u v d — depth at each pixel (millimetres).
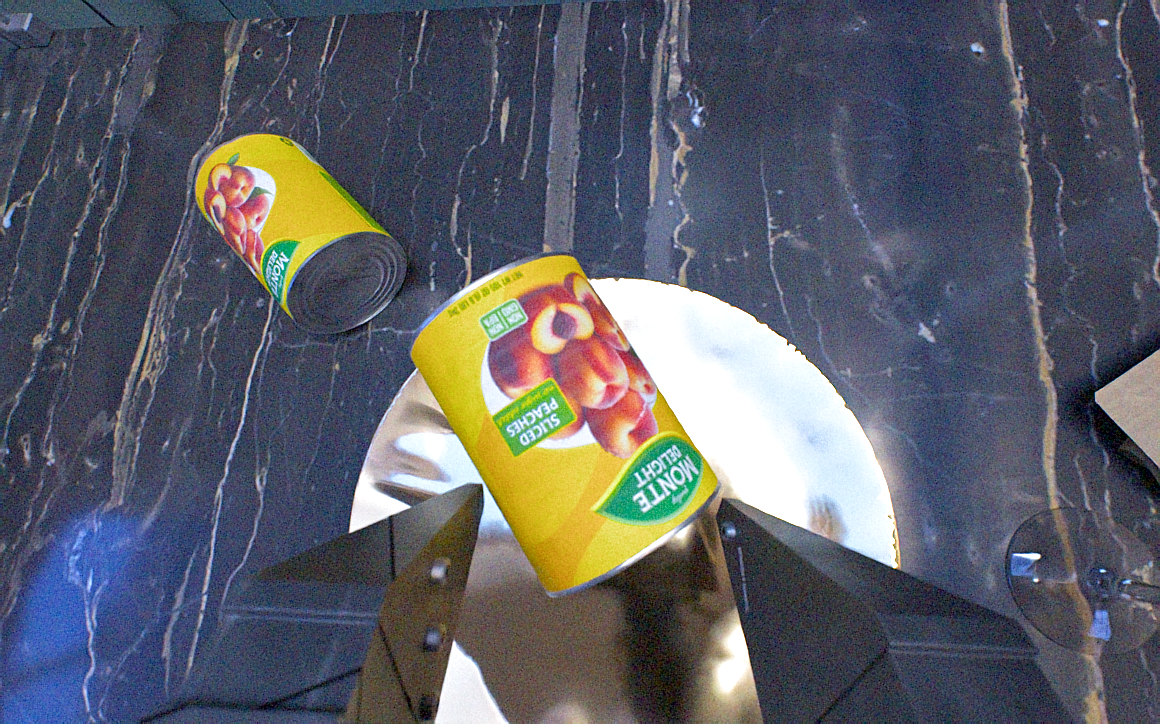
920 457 274
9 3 498
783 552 123
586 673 270
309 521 310
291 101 387
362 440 317
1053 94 310
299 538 308
